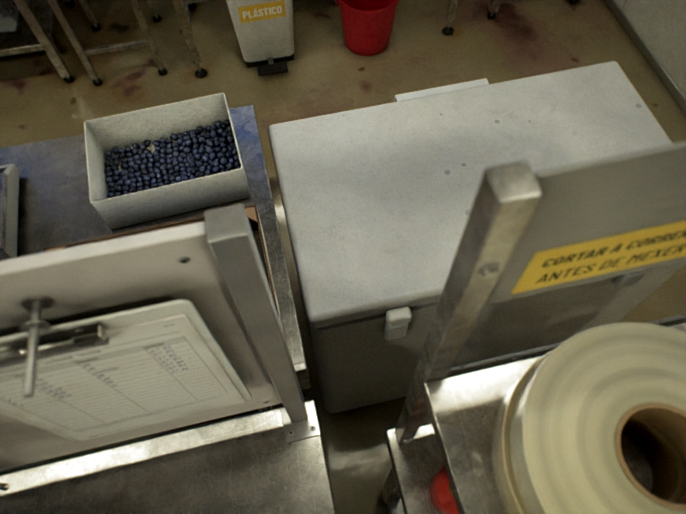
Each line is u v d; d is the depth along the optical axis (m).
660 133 1.247
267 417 0.937
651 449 0.530
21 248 1.110
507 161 1.215
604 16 2.716
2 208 1.046
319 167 1.214
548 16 2.724
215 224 0.397
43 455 0.791
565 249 0.383
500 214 0.292
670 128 2.358
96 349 0.468
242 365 0.660
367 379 1.483
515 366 0.587
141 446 0.918
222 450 0.912
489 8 2.686
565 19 2.711
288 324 1.021
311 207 1.162
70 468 0.903
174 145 1.217
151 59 2.615
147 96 2.497
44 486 0.890
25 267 0.387
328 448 1.732
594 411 0.469
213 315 0.521
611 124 1.262
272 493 0.879
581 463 0.449
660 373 0.485
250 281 0.453
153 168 1.203
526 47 2.619
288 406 0.828
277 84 2.525
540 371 0.487
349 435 1.751
